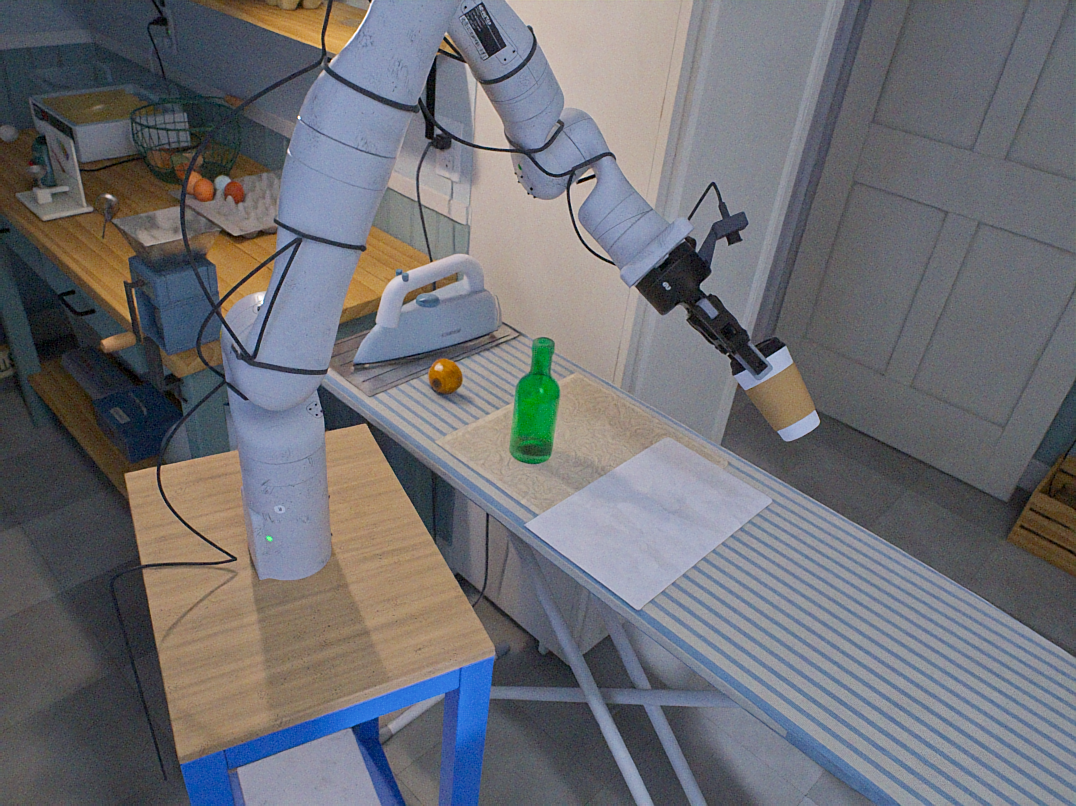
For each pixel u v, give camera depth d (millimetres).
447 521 2064
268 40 1879
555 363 1417
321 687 835
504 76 783
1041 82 2159
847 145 2556
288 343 765
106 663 1835
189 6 2081
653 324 1413
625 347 1430
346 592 943
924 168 2426
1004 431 2545
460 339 1417
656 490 1154
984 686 921
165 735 1706
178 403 2346
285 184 720
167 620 886
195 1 1619
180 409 2324
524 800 1663
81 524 2180
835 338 2838
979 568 2363
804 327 2888
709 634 949
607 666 1960
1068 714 899
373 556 993
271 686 831
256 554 924
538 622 1934
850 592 1026
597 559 1032
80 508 2229
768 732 1848
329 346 794
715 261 1480
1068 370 2357
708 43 1157
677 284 880
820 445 2804
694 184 1299
